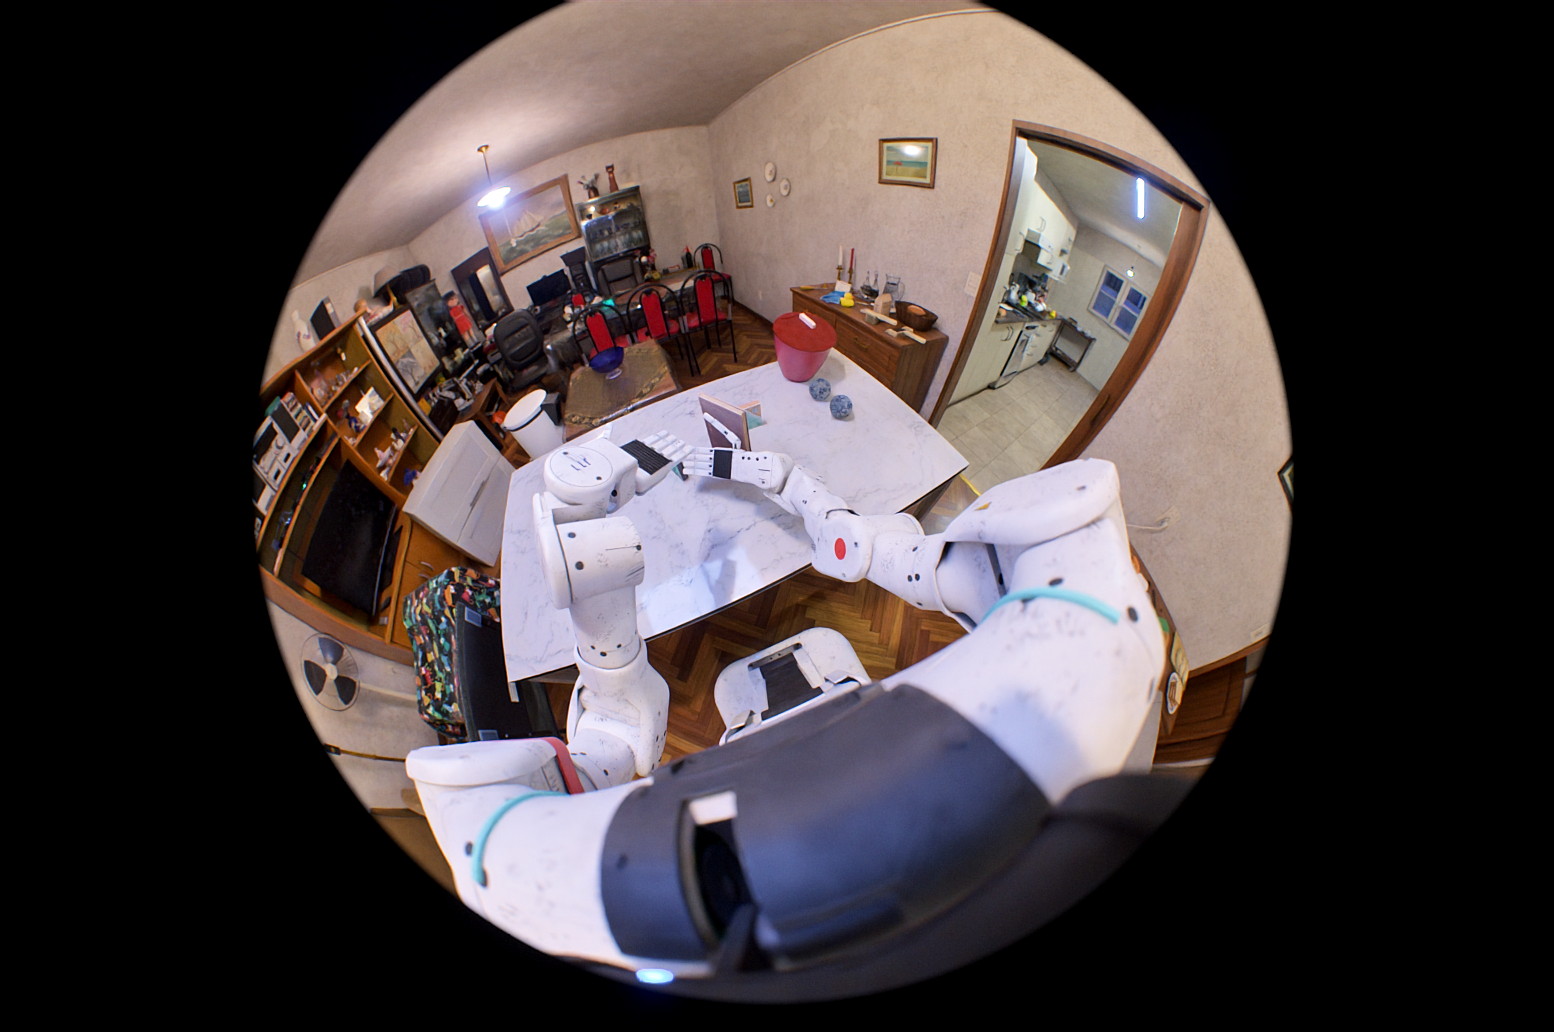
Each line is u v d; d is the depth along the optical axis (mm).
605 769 166
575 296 2355
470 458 1214
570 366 2132
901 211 1021
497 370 2425
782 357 1000
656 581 657
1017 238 898
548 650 524
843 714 81
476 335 2158
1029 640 60
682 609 616
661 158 1853
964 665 71
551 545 185
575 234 2099
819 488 552
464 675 341
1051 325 2079
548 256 2128
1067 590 64
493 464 1426
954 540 194
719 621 1262
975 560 183
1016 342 1853
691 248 3067
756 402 895
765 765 61
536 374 2041
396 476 990
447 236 992
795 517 757
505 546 703
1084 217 1186
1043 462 1768
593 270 2622
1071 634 50
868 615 1247
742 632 1229
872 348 1321
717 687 785
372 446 718
